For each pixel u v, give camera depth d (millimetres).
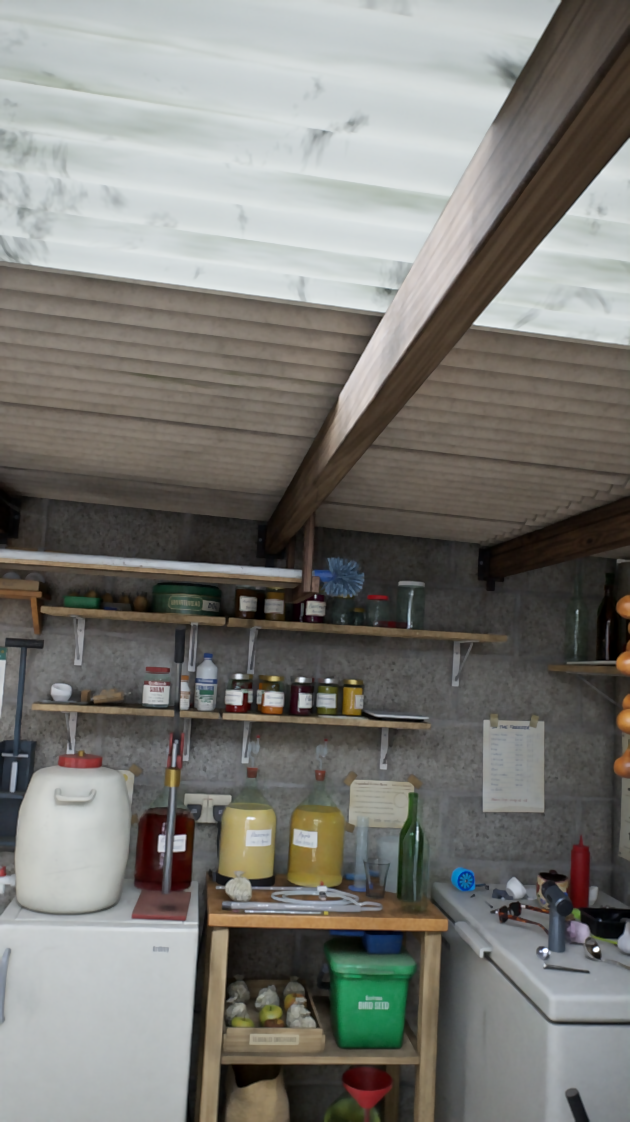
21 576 2756
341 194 868
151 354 1355
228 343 1291
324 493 1753
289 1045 2296
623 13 467
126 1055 2143
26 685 2723
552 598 2969
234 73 706
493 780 2876
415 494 2227
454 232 776
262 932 2737
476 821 2860
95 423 1778
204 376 1438
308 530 2122
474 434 1643
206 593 2615
